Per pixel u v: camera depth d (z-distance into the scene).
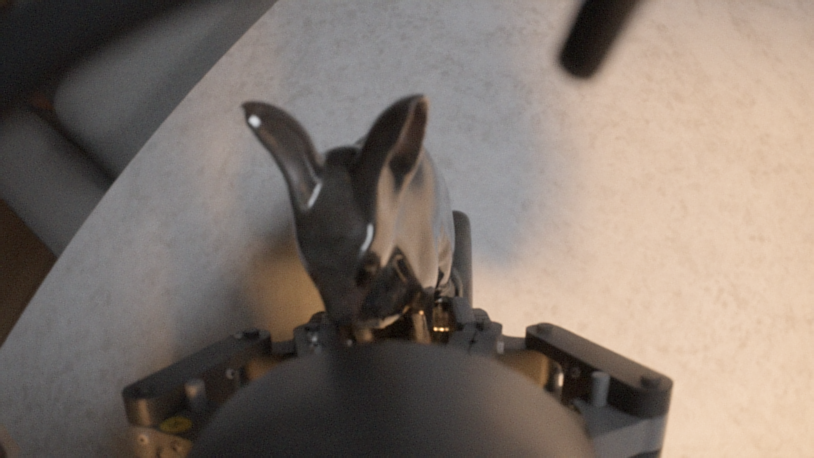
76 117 0.443
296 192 0.107
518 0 0.315
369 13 0.319
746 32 0.295
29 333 0.246
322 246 0.107
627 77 0.283
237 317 0.243
